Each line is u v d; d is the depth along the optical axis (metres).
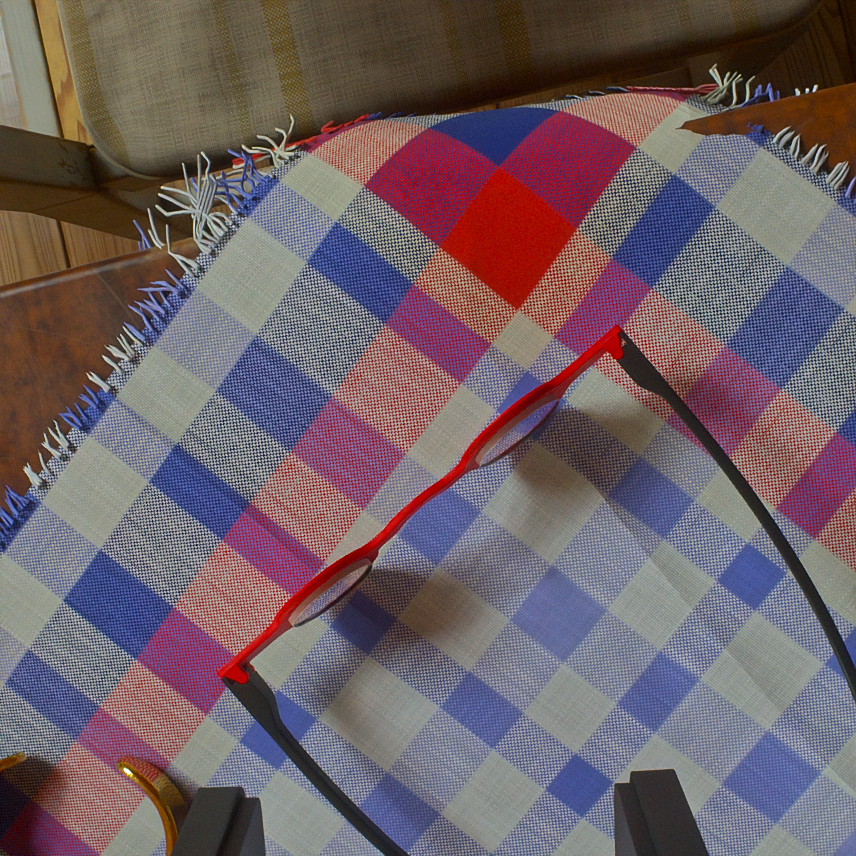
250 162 0.371
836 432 0.351
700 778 0.363
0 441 0.376
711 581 0.358
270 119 0.659
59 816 0.384
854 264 0.347
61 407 0.373
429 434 0.362
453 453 0.362
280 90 0.659
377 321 0.360
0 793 0.385
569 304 0.354
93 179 0.708
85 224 0.831
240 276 0.363
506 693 0.367
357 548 0.367
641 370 0.332
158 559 0.373
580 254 0.351
